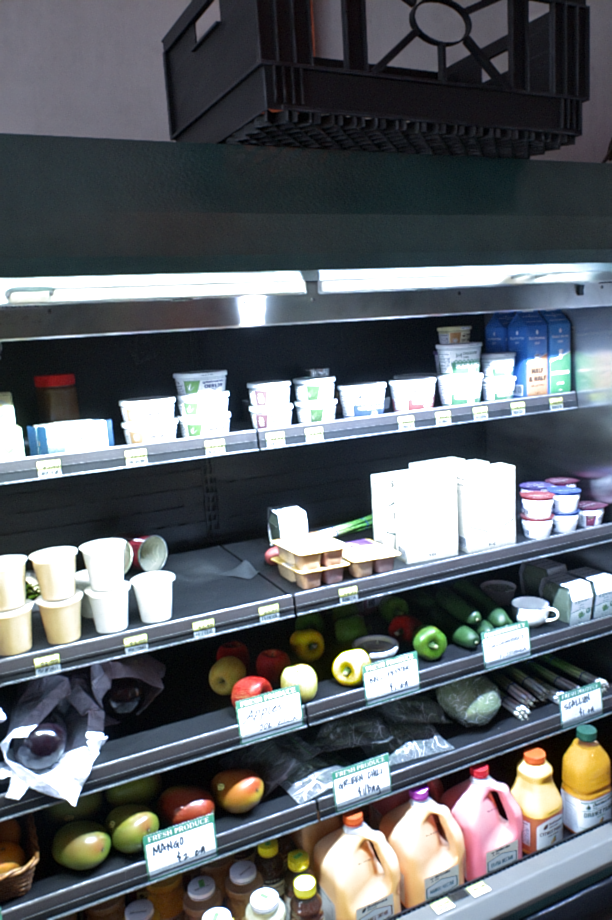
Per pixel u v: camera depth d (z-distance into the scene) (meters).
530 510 1.823
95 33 1.959
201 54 1.157
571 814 1.836
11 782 1.308
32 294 1.071
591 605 1.890
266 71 0.979
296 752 1.686
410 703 1.789
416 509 1.685
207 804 1.488
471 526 1.741
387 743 1.722
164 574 1.469
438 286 1.365
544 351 1.927
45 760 1.349
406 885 1.627
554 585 1.917
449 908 1.495
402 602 1.935
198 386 1.559
